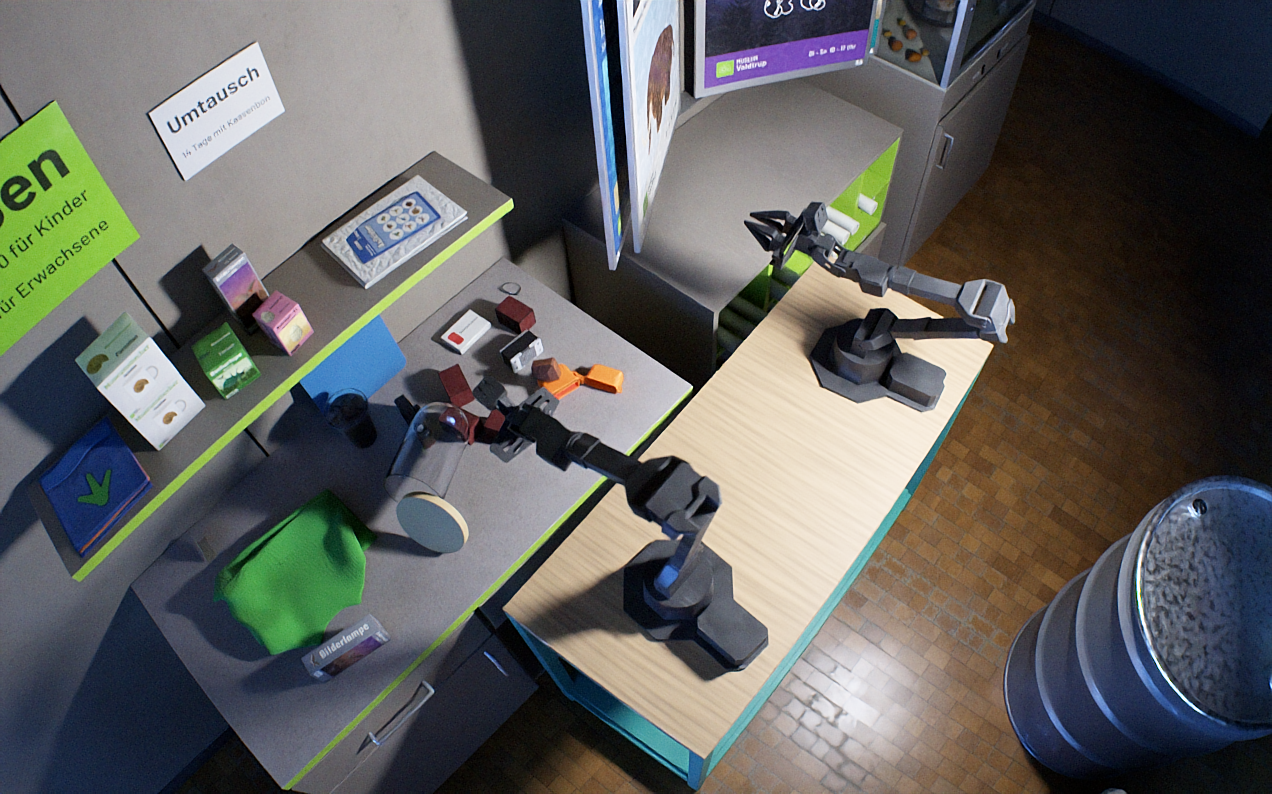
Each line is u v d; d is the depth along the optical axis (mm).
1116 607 1619
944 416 1732
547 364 1720
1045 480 2618
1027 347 2936
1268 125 3810
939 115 2440
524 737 2177
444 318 1916
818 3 2066
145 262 1199
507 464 1693
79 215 1041
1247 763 1985
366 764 1532
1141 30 3842
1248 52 3454
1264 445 2653
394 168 1568
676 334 2140
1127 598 1571
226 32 1096
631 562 1549
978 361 1813
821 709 2215
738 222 2105
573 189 2102
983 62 2531
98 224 1079
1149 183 3477
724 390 1780
